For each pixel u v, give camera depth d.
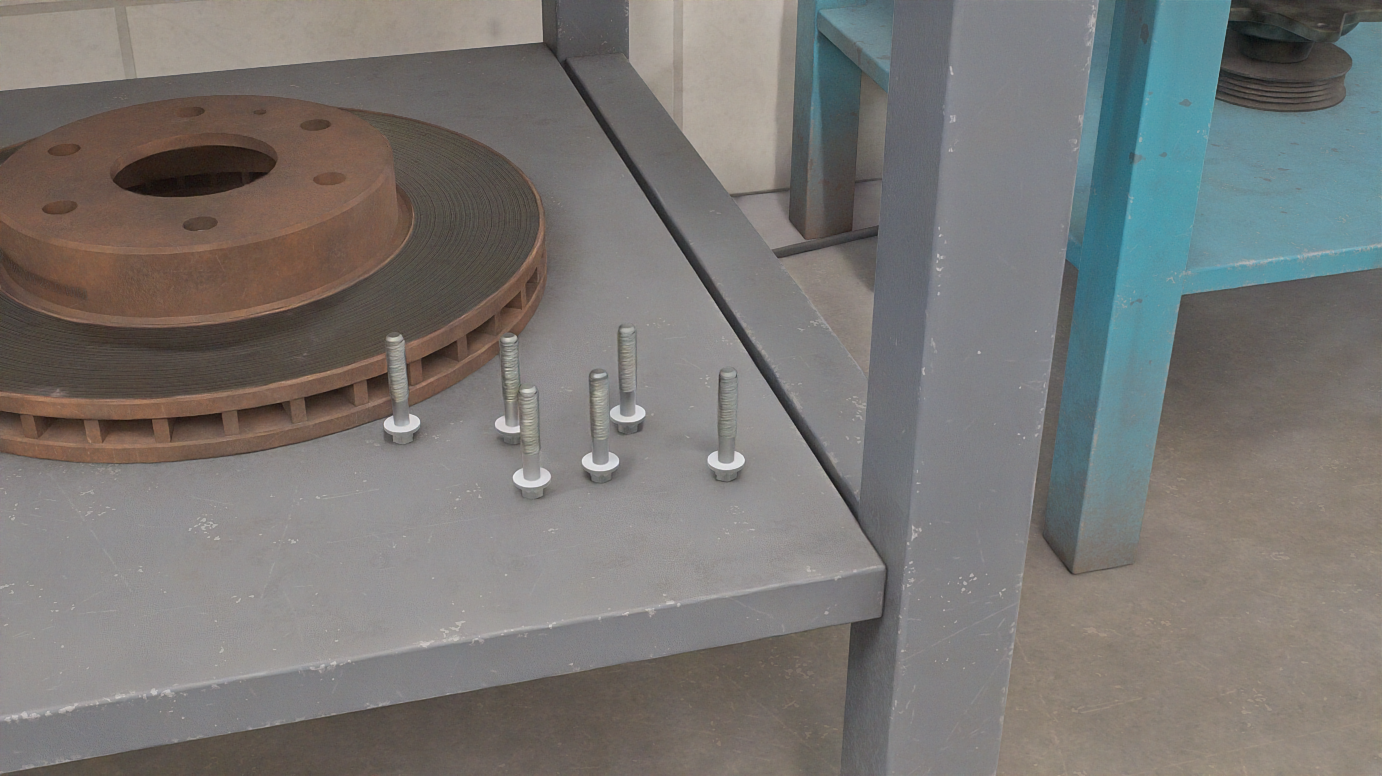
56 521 0.664
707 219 0.910
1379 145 1.022
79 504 0.674
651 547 0.653
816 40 1.246
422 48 1.261
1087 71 0.544
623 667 0.884
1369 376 1.152
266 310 0.757
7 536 0.655
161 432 0.695
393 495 0.682
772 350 0.787
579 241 0.885
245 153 0.903
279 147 0.829
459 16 1.257
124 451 0.696
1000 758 0.827
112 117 0.861
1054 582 0.950
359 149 0.827
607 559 0.646
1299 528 0.997
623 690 0.868
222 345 0.727
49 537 0.654
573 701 0.861
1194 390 1.134
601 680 0.875
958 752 0.682
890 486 0.630
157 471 0.695
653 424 0.730
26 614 0.613
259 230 0.747
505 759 0.824
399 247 0.809
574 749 0.830
